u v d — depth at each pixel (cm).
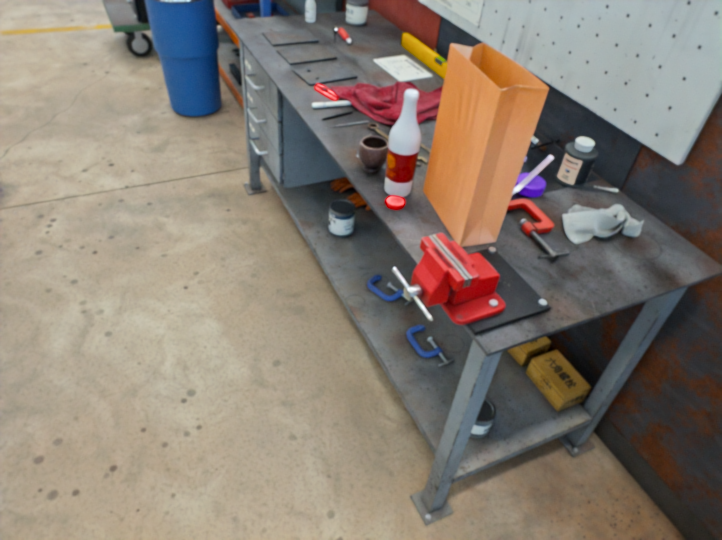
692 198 143.7
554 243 139.2
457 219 134.0
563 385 178.9
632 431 182.0
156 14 306.5
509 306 119.4
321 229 243.1
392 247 237.5
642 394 174.4
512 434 173.2
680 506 170.8
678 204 147.7
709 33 128.2
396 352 194.3
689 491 166.9
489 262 129.9
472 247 135.6
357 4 241.6
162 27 310.1
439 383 185.7
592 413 179.6
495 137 117.1
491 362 122.7
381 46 231.2
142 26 391.2
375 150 150.5
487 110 114.8
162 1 298.6
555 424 177.1
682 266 136.1
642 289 128.6
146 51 409.1
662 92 142.0
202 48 321.3
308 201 258.1
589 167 155.5
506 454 167.8
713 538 162.8
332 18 252.6
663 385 166.2
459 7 207.8
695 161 140.7
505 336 114.4
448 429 144.4
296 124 223.0
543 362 185.5
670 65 138.4
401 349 195.5
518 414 178.9
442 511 171.9
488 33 196.8
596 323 185.1
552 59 172.7
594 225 140.5
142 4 383.4
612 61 153.2
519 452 170.3
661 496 176.7
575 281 129.0
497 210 131.1
